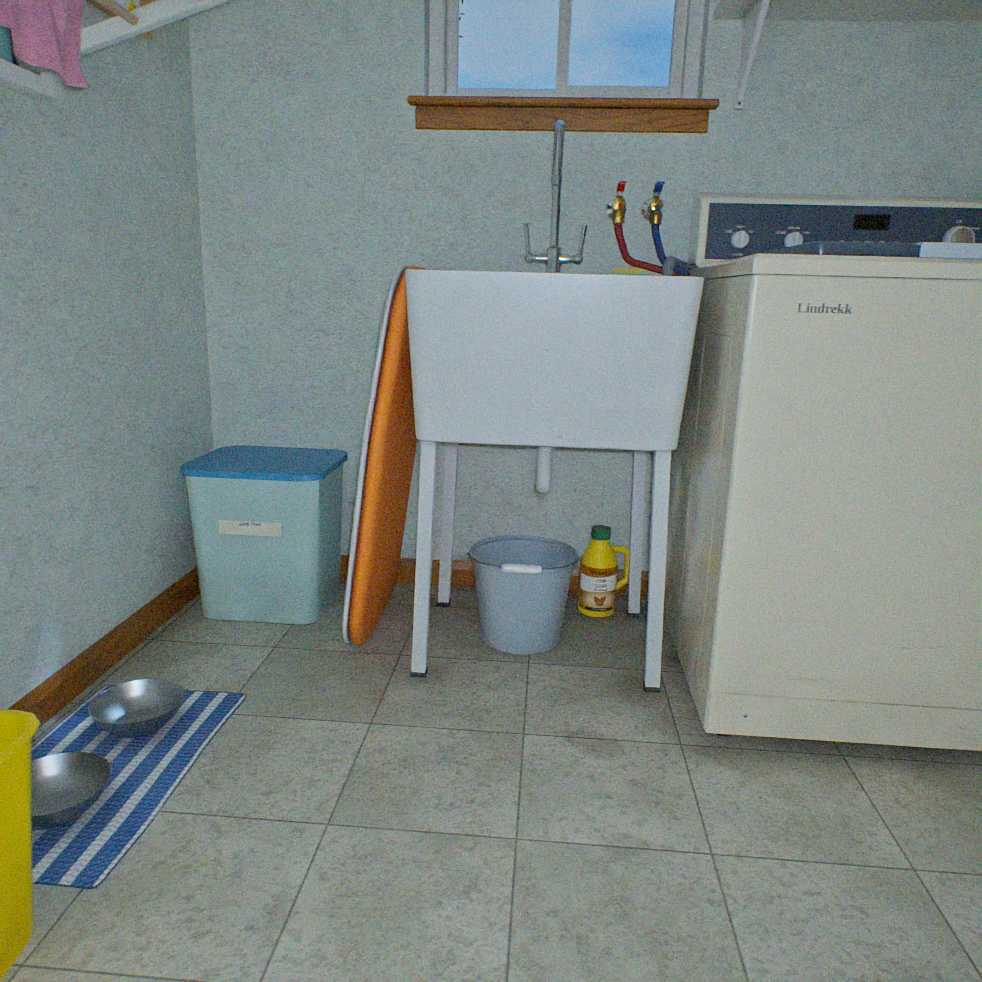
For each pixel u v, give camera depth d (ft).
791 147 6.376
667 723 5.174
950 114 6.227
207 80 6.606
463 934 3.423
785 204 5.782
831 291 4.211
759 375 4.347
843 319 4.241
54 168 4.869
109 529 5.674
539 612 5.979
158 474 6.355
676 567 6.163
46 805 4.123
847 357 4.287
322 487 6.375
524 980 3.202
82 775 4.306
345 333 7.030
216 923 3.444
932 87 6.192
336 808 4.231
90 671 5.447
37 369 4.796
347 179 6.710
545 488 6.067
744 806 4.346
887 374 4.292
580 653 6.154
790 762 4.774
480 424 5.153
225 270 6.979
